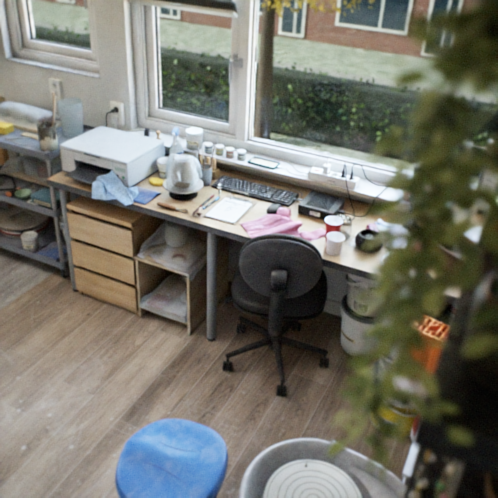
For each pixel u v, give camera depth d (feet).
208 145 10.630
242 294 9.118
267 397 9.431
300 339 10.665
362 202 10.032
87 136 10.680
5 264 12.307
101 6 10.656
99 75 11.434
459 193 1.675
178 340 10.504
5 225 12.339
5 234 12.449
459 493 3.345
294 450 6.563
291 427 8.931
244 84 10.282
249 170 10.796
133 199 9.733
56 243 12.176
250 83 10.327
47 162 10.521
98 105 11.691
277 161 10.549
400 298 1.776
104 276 10.952
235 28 10.007
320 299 9.098
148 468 6.167
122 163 9.848
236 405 9.260
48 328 10.634
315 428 8.934
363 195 9.621
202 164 10.295
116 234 10.246
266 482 6.506
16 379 9.536
